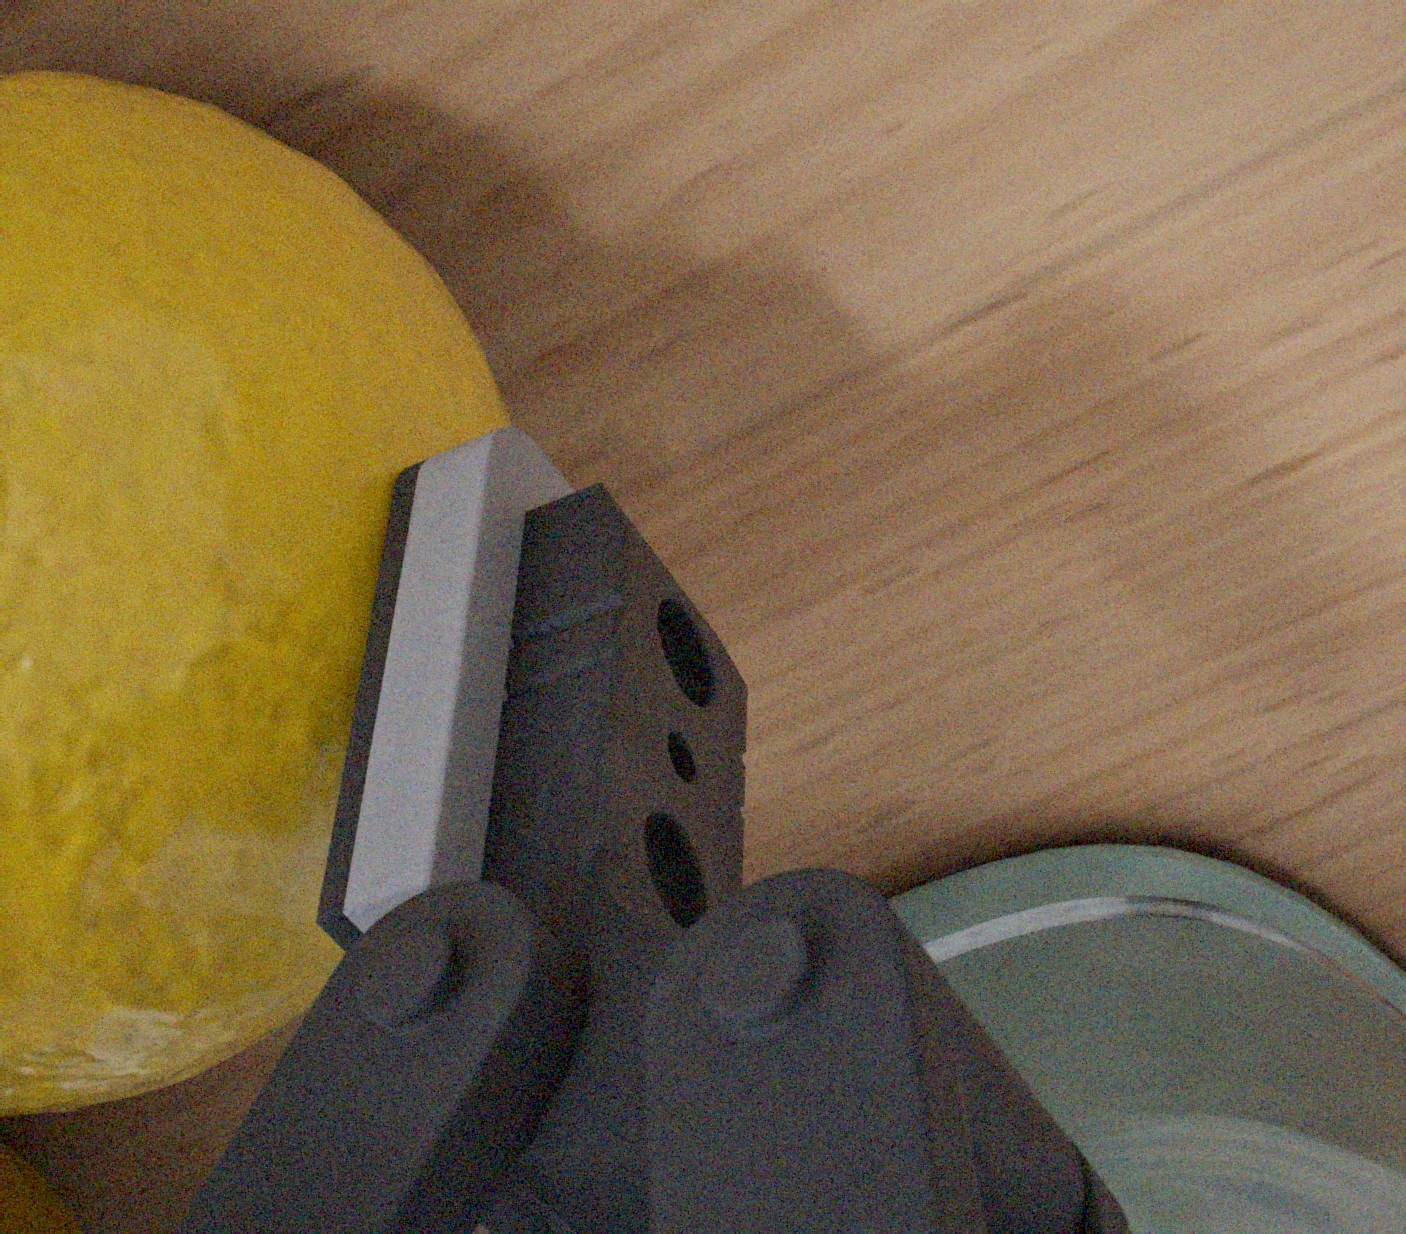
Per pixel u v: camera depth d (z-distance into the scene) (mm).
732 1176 102
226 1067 270
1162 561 224
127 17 182
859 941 107
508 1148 114
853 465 215
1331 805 248
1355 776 246
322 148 191
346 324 155
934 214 197
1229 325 206
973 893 248
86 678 140
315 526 148
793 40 186
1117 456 216
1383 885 257
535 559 146
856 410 211
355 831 131
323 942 157
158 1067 157
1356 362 210
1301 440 215
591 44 186
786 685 233
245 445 146
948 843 250
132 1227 291
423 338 162
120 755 141
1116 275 202
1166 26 187
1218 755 243
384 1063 116
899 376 208
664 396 209
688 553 221
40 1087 155
